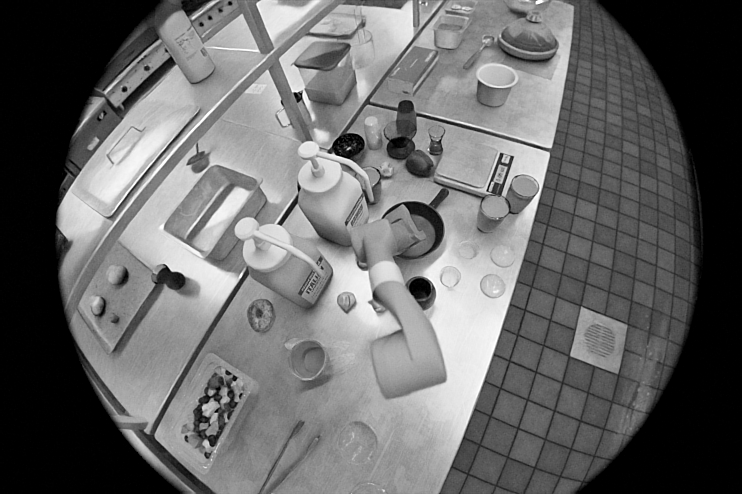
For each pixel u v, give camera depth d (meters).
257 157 1.113
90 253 0.465
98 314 0.860
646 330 1.434
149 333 0.830
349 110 1.174
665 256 1.604
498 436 1.323
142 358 0.795
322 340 0.771
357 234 0.460
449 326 0.751
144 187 0.525
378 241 0.434
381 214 0.930
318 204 0.710
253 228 0.534
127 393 0.747
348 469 0.625
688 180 1.820
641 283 1.557
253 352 0.775
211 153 1.162
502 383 1.436
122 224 0.506
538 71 1.176
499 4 1.494
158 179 0.547
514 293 1.638
